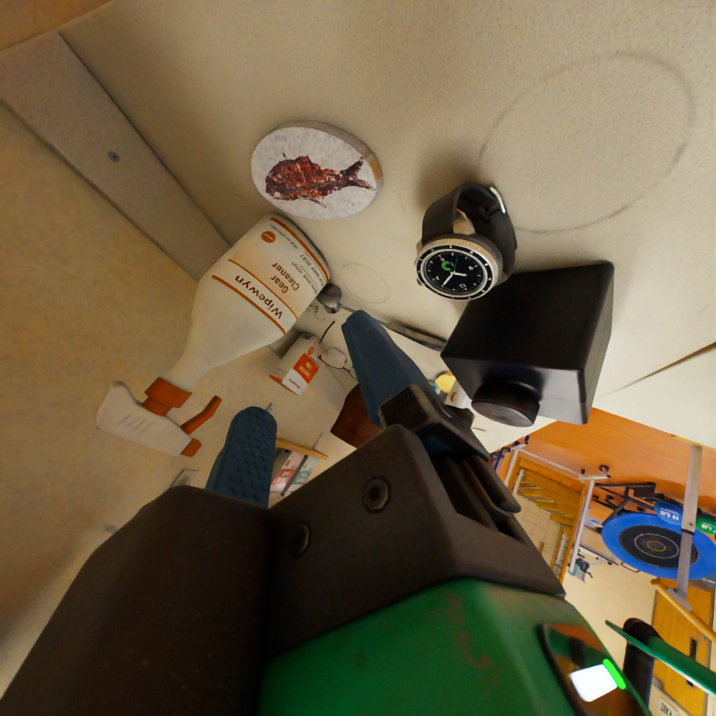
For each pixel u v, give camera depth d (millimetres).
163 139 262
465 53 119
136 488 445
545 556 2457
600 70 106
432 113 144
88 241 283
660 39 95
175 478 506
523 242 182
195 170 280
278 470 755
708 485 1960
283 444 702
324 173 197
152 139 270
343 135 171
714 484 1908
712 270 146
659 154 118
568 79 112
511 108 128
